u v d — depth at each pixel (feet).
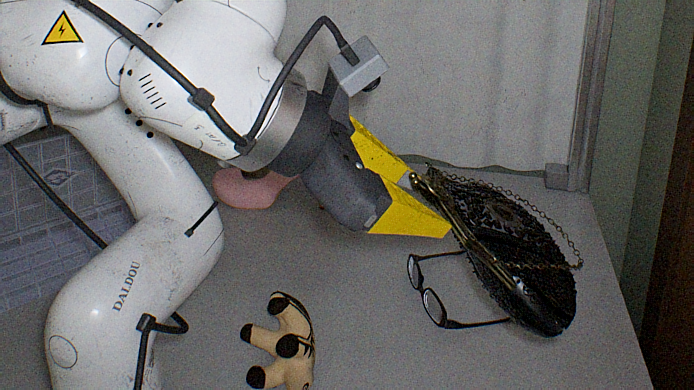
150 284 1.559
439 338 2.555
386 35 3.838
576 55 3.692
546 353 2.507
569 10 3.686
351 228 1.294
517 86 3.826
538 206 3.558
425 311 2.700
